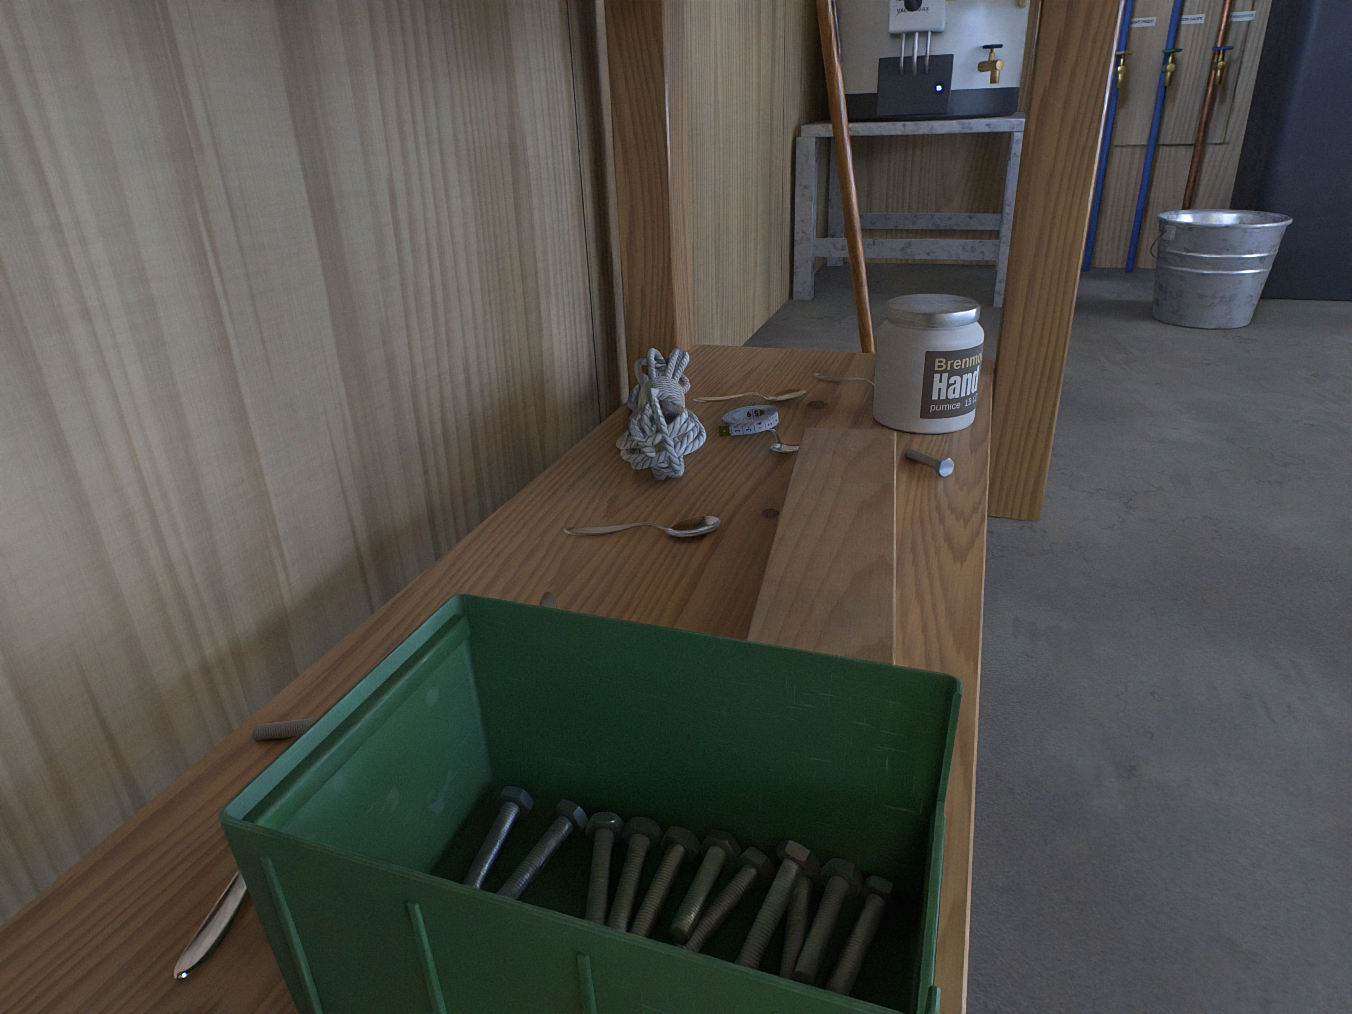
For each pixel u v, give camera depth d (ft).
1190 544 3.538
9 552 1.645
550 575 2.205
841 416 3.197
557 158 3.528
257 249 2.127
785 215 7.553
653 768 1.349
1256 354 5.894
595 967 0.817
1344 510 3.759
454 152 2.855
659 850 1.368
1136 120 8.176
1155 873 2.082
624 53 3.534
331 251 2.368
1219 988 1.814
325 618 2.502
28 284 1.625
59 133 1.649
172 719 2.037
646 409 2.596
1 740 1.668
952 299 3.002
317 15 2.229
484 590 2.149
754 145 6.351
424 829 1.315
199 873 1.378
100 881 1.371
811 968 1.114
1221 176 8.188
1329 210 6.918
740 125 5.955
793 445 2.912
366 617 2.679
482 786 1.470
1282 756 2.422
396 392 2.701
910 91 7.058
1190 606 3.125
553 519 2.500
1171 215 6.835
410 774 1.269
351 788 1.145
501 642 1.353
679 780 1.341
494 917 0.837
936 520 2.401
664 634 1.239
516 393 3.415
